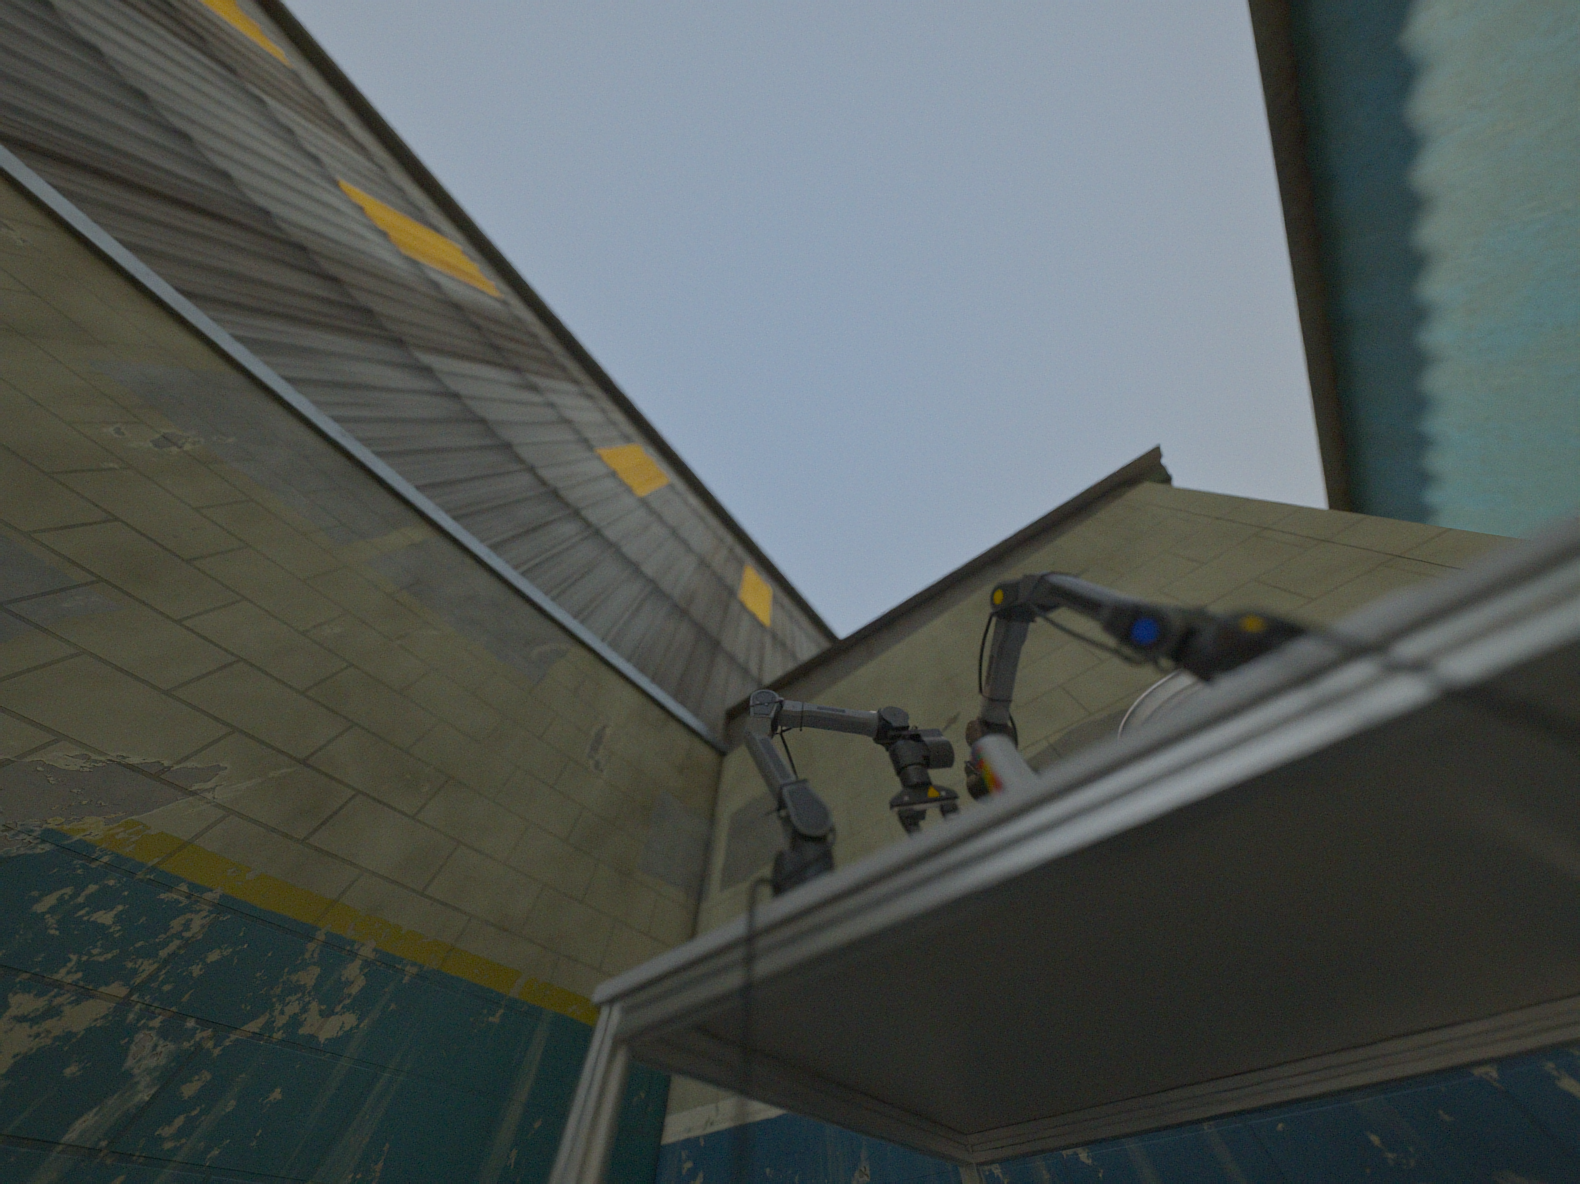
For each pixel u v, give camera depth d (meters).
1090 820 0.313
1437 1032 0.628
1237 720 0.297
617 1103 0.443
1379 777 0.338
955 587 2.836
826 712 0.813
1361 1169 0.705
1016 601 0.670
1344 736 0.259
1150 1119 0.740
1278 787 0.281
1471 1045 0.609
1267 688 0.290
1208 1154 0.807
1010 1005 0.544
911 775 0.693
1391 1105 0.726
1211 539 1.776
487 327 4.484
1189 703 0.316
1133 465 2.390
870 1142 1.141
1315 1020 0.600
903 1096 0.730
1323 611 1.322
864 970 0.485
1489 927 0.473
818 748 2.561
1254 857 0.390
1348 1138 0.731
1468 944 0.493
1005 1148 0.825
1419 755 0.326
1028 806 0.345
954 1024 0.572
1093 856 0.316
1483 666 0.237
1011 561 2.625
